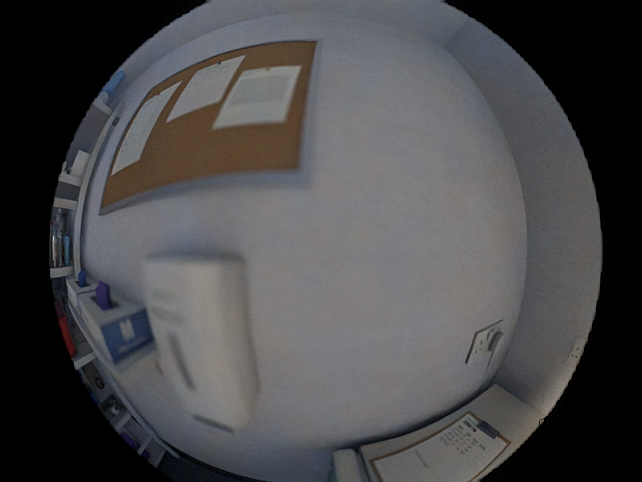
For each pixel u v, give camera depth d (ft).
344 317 0.747
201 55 0.575
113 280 0.590
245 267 0.683
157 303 0.360
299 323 0.729
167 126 0.594
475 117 0.838
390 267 0.762
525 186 0.842
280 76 0.657
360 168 0.742
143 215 0.632
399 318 0.772
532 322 0.701
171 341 0.365
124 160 0.544
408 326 0.778
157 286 0.360
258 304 0.712
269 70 0.647
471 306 0.824
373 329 0.761
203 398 0.373
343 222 0.739
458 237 0.800
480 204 0.820
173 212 0.660
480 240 0.821
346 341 0.750
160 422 0.577
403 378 0.789
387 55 0.753
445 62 0.832
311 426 0.746
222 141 0.648
